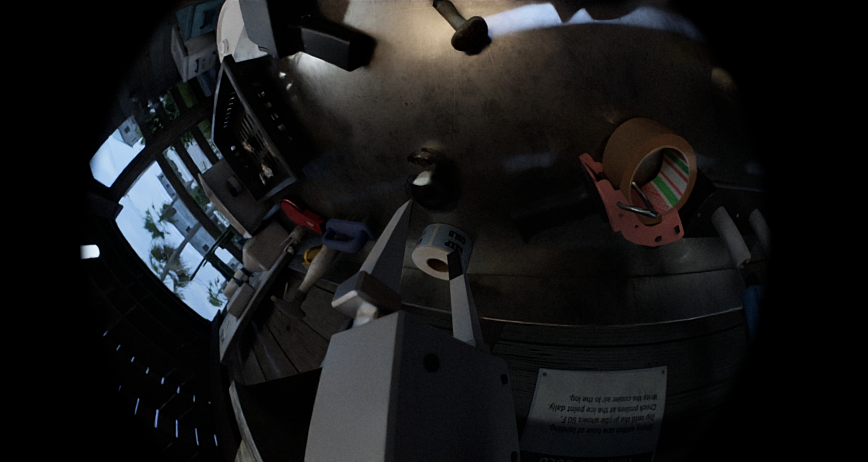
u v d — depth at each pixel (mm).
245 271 559
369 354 50
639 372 161
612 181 126
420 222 347
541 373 281
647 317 168
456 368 59
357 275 68
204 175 327
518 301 325
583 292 270
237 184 387
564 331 318
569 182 184
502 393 73
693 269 130
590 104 113
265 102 195
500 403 66
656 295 176
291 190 440
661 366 133
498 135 182
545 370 281
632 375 168
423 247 303
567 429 173
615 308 217
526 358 320
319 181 363
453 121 189
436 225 328
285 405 238
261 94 214
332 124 240
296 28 99
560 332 321
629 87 77
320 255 482
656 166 107
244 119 272
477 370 68
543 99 133
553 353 299
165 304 744
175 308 860
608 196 119
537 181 203
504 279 372
